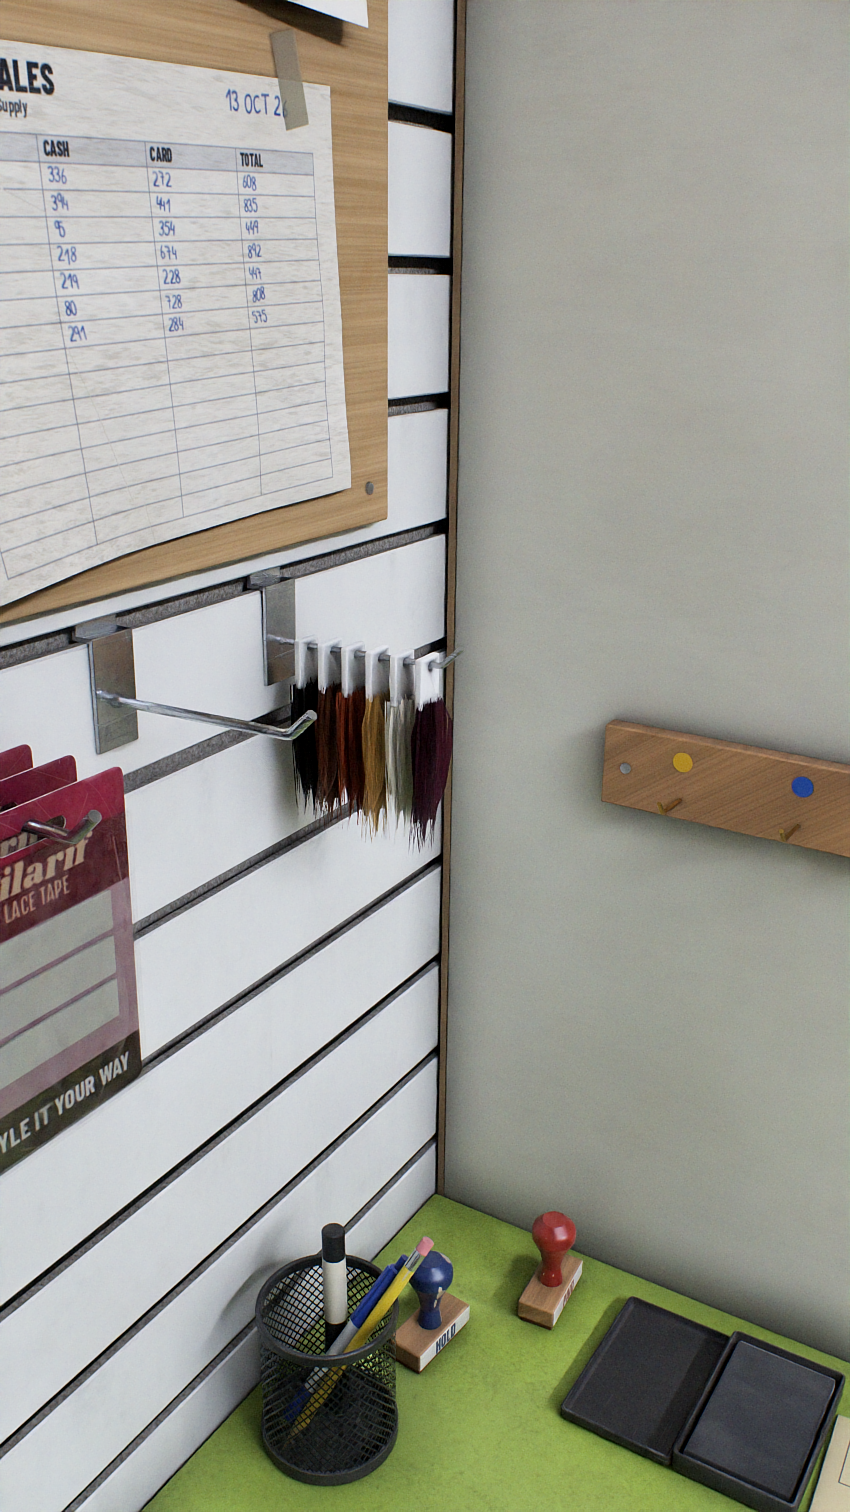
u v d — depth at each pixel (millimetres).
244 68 550
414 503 757
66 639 559
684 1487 725
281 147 579
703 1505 714
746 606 706
